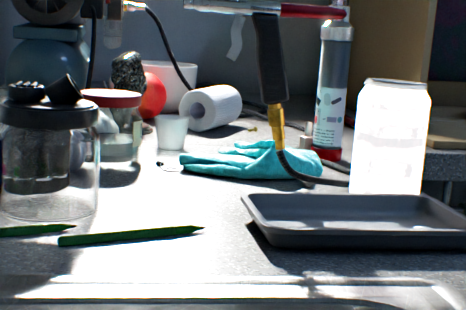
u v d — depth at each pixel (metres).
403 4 1.133
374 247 0.551
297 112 1.292
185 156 0.774
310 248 0.543
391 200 0.647
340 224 0.609
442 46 1.422
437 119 1.226
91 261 0.493
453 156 0.987
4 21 1.459
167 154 0.859
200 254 0.521
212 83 1.432
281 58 0.675
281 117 0.688
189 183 0.726
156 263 0.497
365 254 0.545
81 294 0.432
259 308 0.443
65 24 1.076
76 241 0.523
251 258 0.519
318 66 1.571
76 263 0.488
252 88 1.560
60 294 0.430
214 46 1.529
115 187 0.692
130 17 1.492
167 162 0.816
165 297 0.436
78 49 0.971
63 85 0.572
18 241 0.525
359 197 0.642
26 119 0.548
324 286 0.469
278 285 0.465
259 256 0.525
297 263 0.515
